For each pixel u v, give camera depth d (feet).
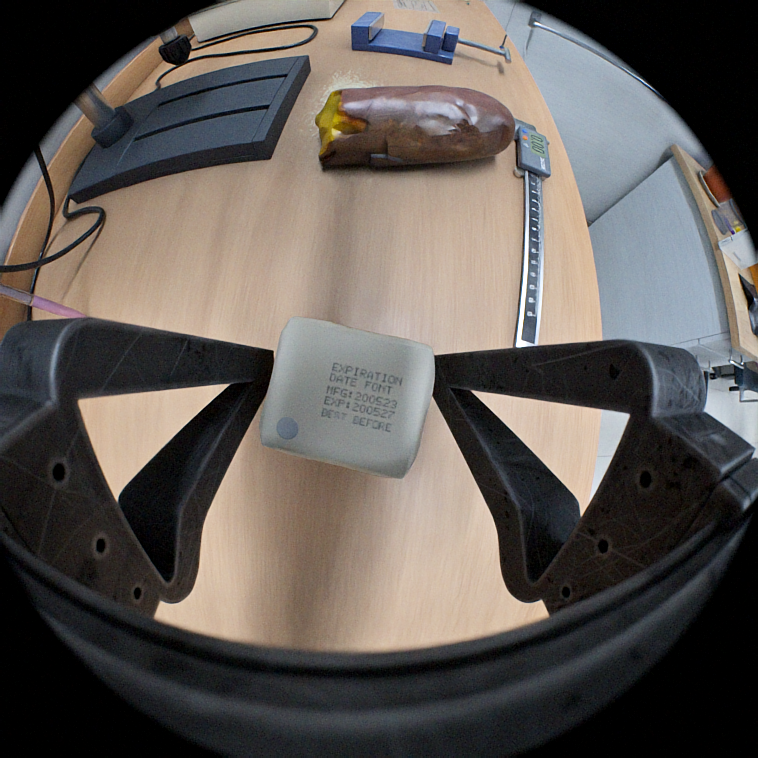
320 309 0.604
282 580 0.558
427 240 0.619
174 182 0.628
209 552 0.560
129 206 0.626
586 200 3.063
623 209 2.582
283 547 0.565
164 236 0.616
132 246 0.614
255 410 0.274
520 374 0.173
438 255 0.616
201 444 0.194
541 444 0.588
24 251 0.523
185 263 0.610
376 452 0.242
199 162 0.608
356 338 0.251
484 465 0.213
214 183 0.626
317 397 0.244
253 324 0.600
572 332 0.609
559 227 0.631
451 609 0.556
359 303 0.606
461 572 0.565
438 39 0.575
